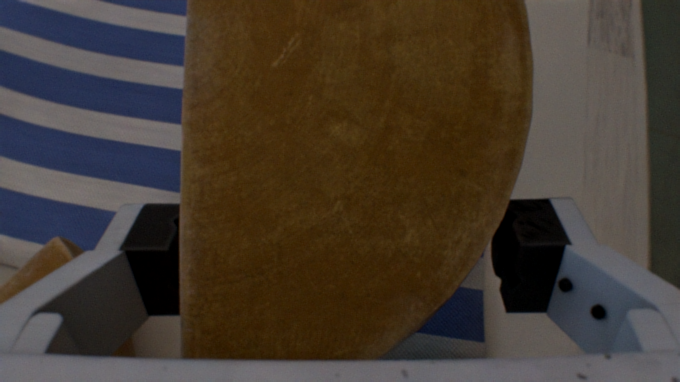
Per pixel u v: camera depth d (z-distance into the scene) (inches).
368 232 3.79
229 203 3.73
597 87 8.78
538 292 3.89
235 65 3.79
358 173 3.81
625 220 7.57
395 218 3.82
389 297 3.78
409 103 3.87
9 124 8.00
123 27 9.07
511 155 3.92
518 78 3.95
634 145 8.23
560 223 3.81
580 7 9.74
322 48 3.84
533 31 9.36
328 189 3.78
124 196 7.45
